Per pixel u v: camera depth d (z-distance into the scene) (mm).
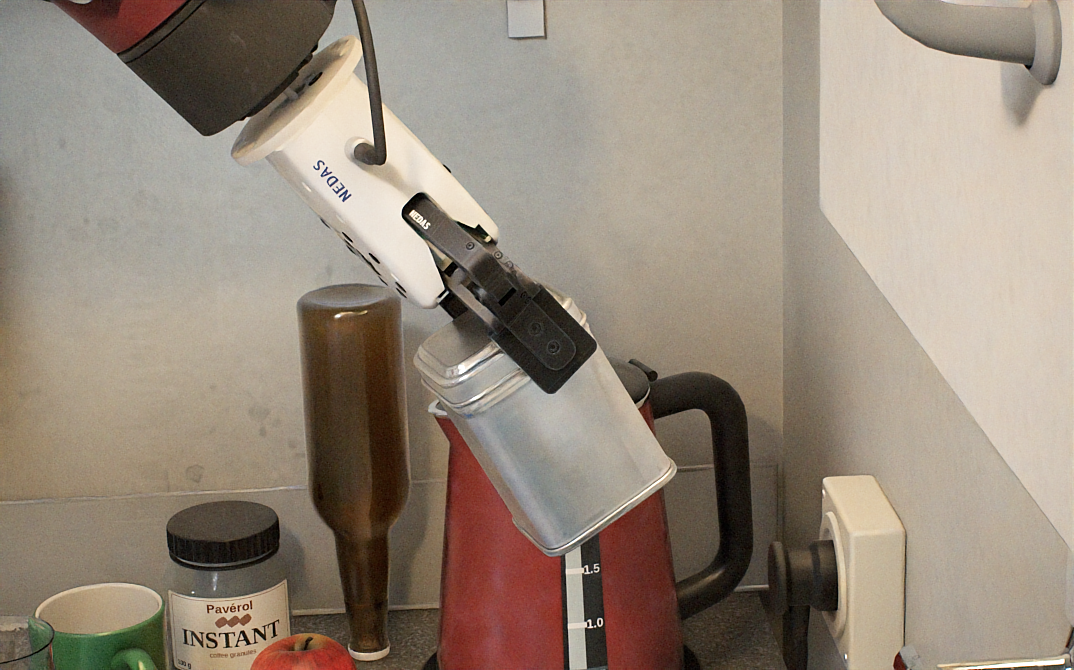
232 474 1647
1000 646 1063
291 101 1043
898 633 1270
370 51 962
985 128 608
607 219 1610
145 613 1485
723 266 1625
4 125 1568
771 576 1305
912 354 1220
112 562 1653
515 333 1034
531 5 1560
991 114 601
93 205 1587
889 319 1274
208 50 988
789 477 1641
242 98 998
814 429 1529
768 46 1583
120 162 1580
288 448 1644
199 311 1612
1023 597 1019
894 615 1266
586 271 1620
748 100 1592
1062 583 955
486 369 1050
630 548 1434
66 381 1621
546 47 1574
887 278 741
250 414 1636
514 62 1576
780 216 1617
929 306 683
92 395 1625
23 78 1560
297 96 1039
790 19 1545
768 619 1703
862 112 768
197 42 986
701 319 1635
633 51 1578
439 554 1665
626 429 1076
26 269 1597
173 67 995
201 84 997
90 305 1607
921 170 685
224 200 1591
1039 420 569
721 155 1602
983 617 1093
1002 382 603
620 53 1578
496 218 1606
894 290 731
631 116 1591
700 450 1662
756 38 1581
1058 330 549
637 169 1602
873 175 755
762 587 1683
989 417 619
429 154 1017
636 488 1082
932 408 1179
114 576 1656
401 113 1581
